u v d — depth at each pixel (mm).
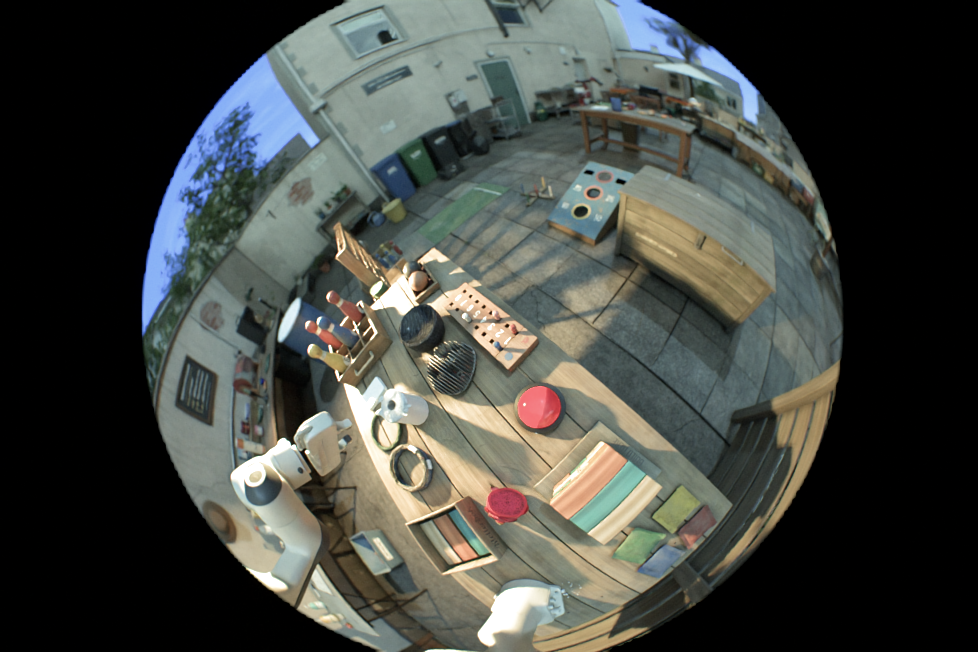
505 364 542
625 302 1273
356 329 773
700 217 721
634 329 1174
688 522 187
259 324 1522
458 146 3427
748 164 1273
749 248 523
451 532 353
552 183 2185
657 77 2547
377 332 686
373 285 1051
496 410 526
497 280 1712
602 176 2008
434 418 565
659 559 155
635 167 1949
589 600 148
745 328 801
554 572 250
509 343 566
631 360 1099
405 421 504
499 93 3147
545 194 2067
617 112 1458
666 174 950
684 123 1083
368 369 728
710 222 684
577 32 1791
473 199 2504
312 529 129
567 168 2289
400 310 822
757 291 517
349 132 2212
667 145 2097
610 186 1476
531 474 419
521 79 3027
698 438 712
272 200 1961
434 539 348
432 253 931
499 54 2250
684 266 962
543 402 447
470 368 583
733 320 777
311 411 1767
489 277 1756
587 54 2687
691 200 788
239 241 1772
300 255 2951
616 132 2682
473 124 3168
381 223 3209
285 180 1946
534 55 2490
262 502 82
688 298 1106
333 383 1827
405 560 792
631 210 1040
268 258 2445
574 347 1263
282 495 121
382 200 3522
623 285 1339
